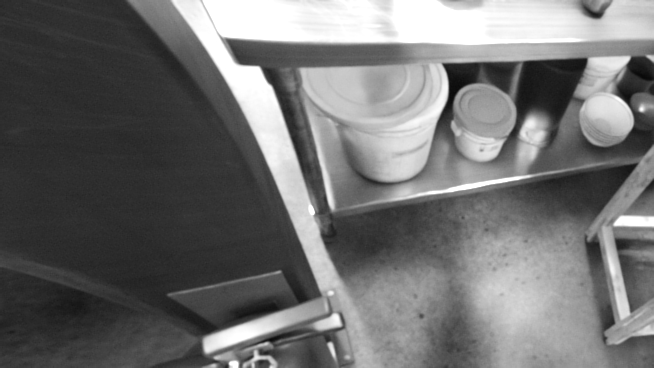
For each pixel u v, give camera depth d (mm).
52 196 412
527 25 824
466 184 1252
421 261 1275
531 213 1476
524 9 841
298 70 713
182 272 549
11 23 310
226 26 609
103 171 398
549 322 1333
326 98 896
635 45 943
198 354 534
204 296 610
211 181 433
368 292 1189
